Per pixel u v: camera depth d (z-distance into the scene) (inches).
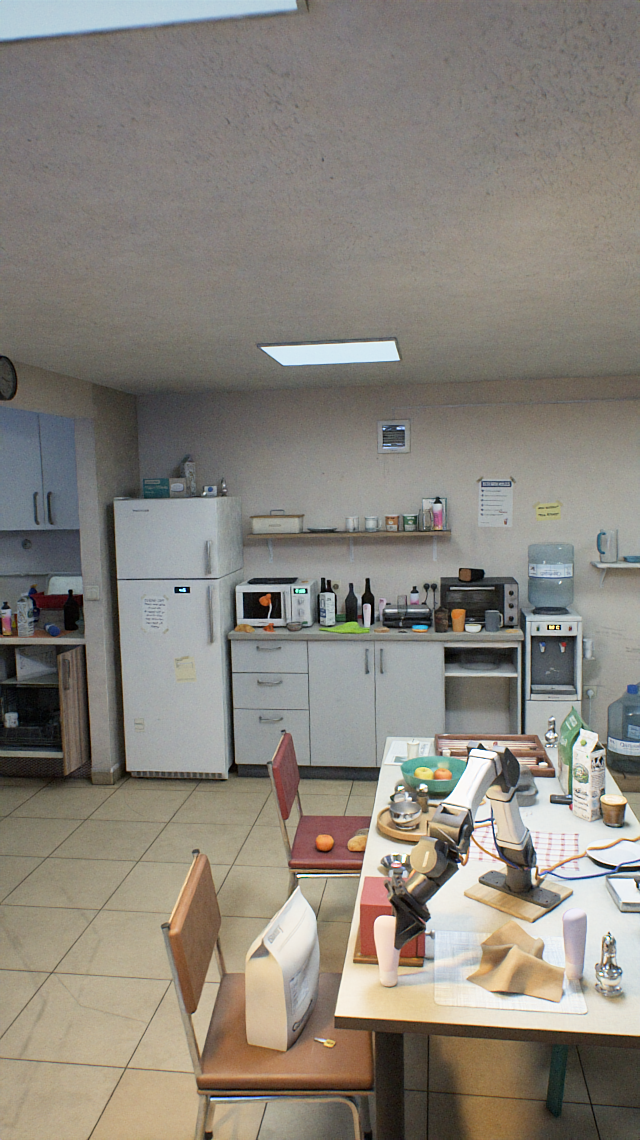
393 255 88.42
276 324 125.06
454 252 87.81
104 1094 96.81
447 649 210.75
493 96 52.24
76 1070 100.91
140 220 74.88
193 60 46.96
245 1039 77.12
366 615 198.10
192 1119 92.68
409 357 161.54
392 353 152.63
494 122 56.05
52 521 211.20
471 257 89.94
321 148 59.72
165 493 199.34
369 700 192.18
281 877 149.21
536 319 125.92
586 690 207.81
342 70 48.50
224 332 130.60
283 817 113.37
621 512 202.49
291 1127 91.19
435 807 101.69
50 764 203.71
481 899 80.51
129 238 80.20
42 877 151.38
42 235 78.62
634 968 69.25
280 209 72.77
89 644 194.97
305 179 65.74
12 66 47.16
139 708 196.01
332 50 46.23
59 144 57.97
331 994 83.60
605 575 204.60
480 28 44.33
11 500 212.60
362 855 114.58
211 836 167.37
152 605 192.81
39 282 96.40
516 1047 103.17
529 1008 64.20
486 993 66.19
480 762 72.44
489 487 206.11
